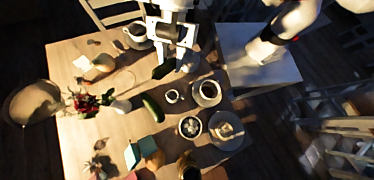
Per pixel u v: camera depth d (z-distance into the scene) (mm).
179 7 205
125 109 394
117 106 346
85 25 1391
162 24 224
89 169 363
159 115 386
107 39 517
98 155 377
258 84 518
